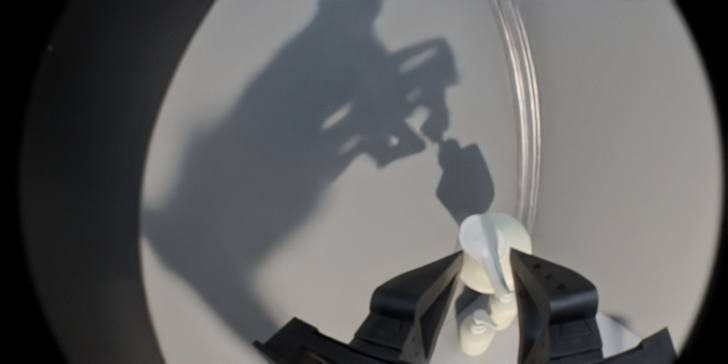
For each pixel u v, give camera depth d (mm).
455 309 423
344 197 208
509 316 310
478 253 103
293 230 194
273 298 205
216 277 168
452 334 404
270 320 211
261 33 129
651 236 97
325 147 185
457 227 307
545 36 191
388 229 245
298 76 156
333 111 178
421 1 175
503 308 315
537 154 316
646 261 103
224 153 147
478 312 283
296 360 55
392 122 206
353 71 174
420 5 177
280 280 202
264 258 188
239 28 119
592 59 138
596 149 198
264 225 180
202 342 172
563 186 292
